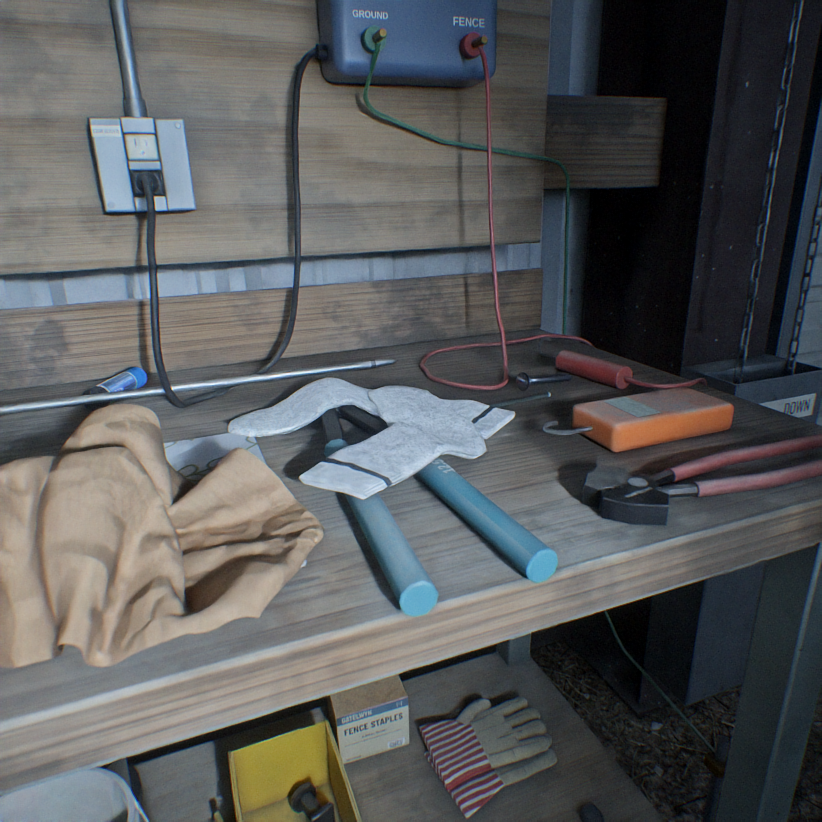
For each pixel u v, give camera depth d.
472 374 0.797
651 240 1.253
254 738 1.045
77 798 0.788
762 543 0.451
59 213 0.752
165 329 0.826
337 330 0.914
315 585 0.377
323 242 0.879
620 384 0.719
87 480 0.346
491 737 0.995
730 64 0.944
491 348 0.924
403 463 0.477
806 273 1.019
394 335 0.950
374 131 0.858
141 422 0.424
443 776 0.933
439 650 0.367
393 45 0.754
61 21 0.697
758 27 0.942
